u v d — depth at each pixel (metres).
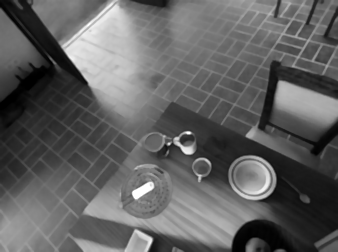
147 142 1.074
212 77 2.332
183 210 1.001
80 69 2.800
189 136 1.122
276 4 2.708
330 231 0.860
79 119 2.392
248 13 2.723
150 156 1.166
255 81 2.203
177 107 1.289
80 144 2.226
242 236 0.881
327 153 1.736
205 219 0.966
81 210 1.884
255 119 1.998
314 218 0.891
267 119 1.333
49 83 2.780
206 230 0.944
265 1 2.774
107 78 2.626
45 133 2.385
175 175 1.089
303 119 1.175
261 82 2.183
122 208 1.058
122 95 2.446
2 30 2.372
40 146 2.310
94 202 1.099
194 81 2.351
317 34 2.351
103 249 0.984
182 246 0.931
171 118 1.259
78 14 3.464
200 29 2.745
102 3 3.491
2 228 1.939
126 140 2.147
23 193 2.072
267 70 2.242
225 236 0.919
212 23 2.758
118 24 3.128
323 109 1.071
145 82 2.478
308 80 1.051
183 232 0.957
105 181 1.975
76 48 3.035
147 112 2.266
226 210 0.968
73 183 2.025
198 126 1.201
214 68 2.388
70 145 2.244
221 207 0.977
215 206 0.984
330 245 0.829
